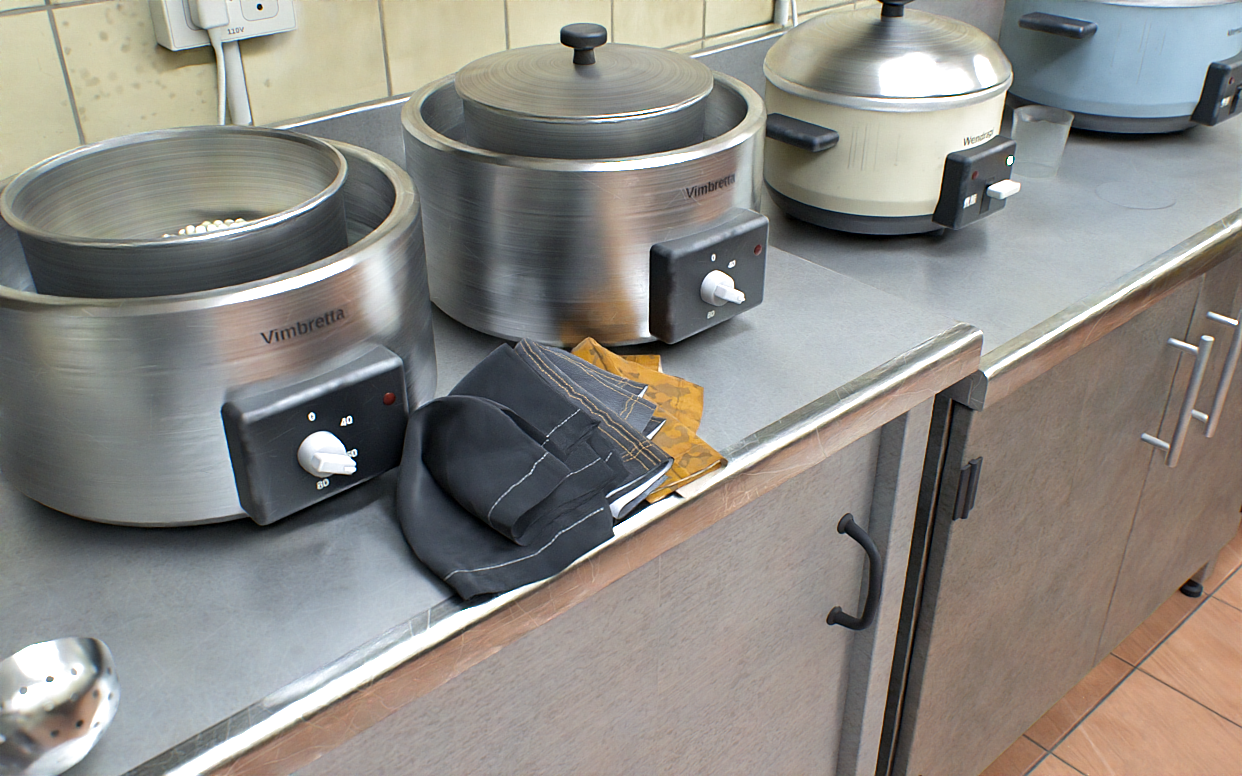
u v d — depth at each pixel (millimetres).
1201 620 1879
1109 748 1651
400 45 1182
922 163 1149
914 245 1220
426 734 724
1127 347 1211
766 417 835
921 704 1210
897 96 1112
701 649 951
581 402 785
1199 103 1451
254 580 681
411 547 688
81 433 667
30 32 950
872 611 1043
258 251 689
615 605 809
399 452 738
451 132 1020
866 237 1238
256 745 582
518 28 1273
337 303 682
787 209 1245
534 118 853
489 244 868
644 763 920
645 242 857
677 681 945
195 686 609
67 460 681
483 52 1254
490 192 845
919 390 914
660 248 855
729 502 790
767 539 955
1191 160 1438
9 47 944
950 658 1215
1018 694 1414
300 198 839
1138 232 1246
